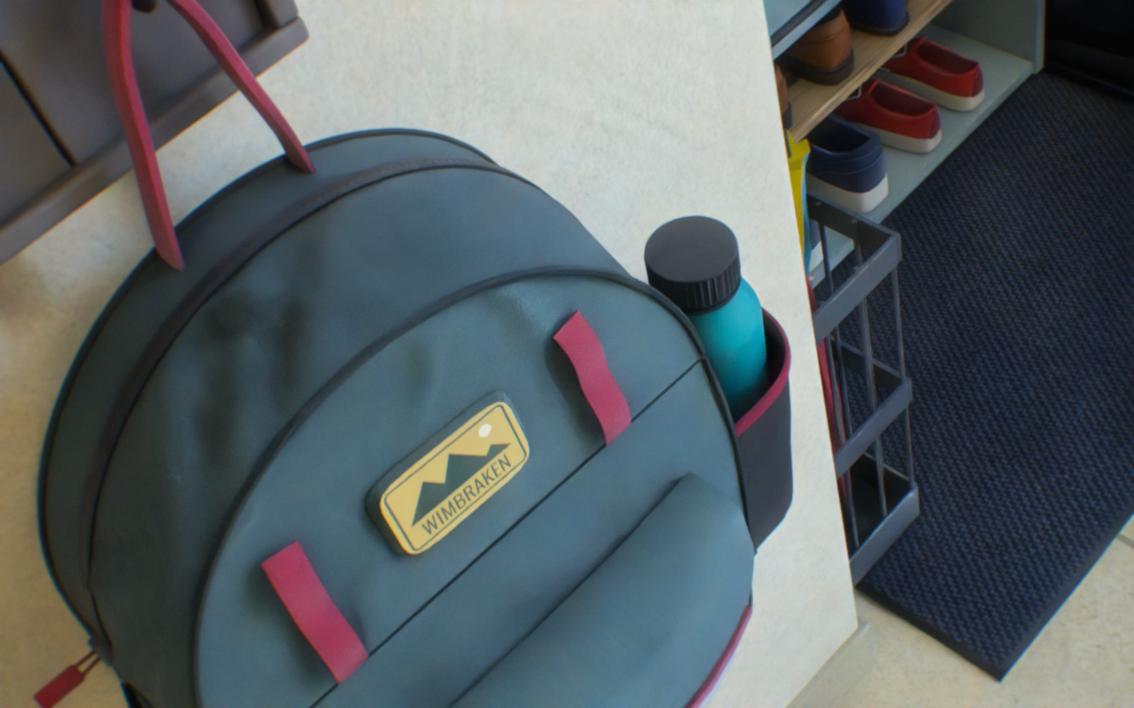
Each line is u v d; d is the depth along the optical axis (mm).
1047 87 1910
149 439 539
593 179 796
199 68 562
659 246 740
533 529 647
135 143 526
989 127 1883
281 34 574
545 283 609
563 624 652
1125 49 1842
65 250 576
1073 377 1609
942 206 1810
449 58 679
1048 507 1511
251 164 623
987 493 1536
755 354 773
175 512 532
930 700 1408
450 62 680
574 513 660
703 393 703
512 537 642
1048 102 1892
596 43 748
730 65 839
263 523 549
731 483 750
